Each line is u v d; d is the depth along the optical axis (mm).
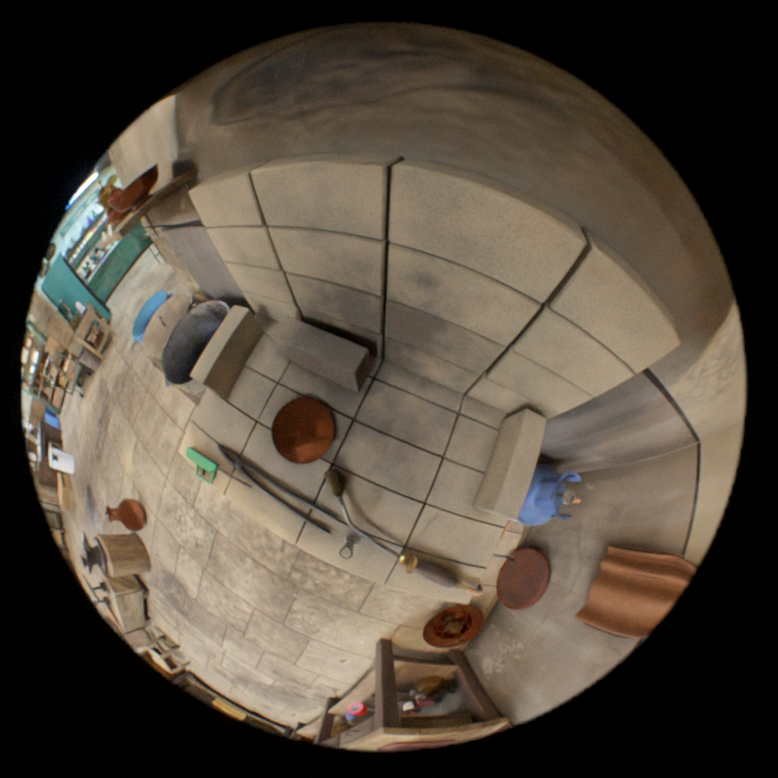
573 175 115
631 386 313
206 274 700
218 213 276
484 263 232
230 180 202
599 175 89
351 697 402
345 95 113
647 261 123
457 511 458
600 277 153
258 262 396
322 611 887
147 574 699
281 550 1034
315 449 498
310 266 362
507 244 194
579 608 352
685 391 179
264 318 638
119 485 983
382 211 223
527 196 155
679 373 177
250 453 493
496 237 194
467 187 157
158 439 1213
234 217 283
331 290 406
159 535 915
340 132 177
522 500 360
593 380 285
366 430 524
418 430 527
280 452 489
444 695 385
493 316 300
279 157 225
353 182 193
